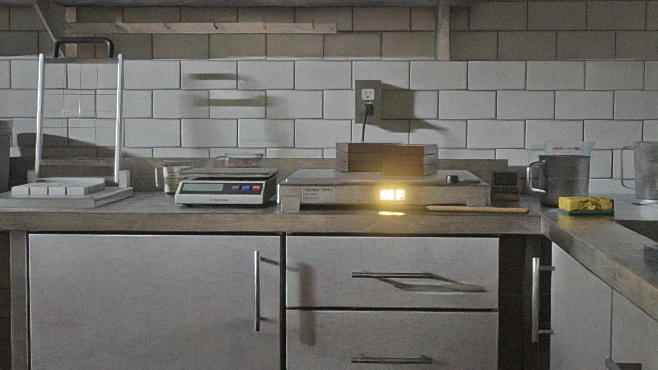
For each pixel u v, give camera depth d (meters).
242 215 2.237
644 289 1.358
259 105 2.870
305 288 2.254
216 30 2.853
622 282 1.481
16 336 2.311
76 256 2.272
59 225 2.256
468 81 2.840
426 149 2.390
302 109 2.865
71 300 2.279
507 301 2.878
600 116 2.830
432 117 2.851
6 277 2.936
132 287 2.271
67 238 2.270
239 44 2.860
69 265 2.274
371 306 2.251
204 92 2.874
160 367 2.281
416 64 2.842
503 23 2.824
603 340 1.661
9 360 2.952
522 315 2.807
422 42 2.838
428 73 2.843
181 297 2.268
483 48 2.832
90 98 2.889
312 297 2.255
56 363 2.290
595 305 1.723
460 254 2.234
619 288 1.499
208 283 2.263
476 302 2.240
